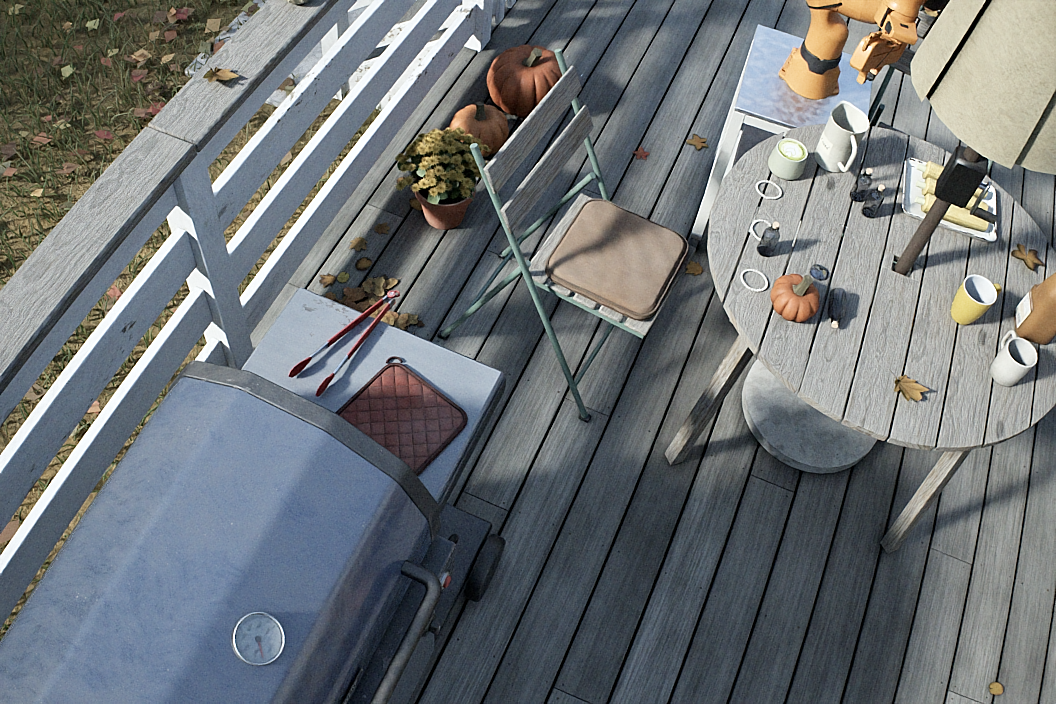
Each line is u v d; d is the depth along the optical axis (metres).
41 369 1.832
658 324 3.007
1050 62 1.512
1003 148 1.665
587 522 2.622
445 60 3.406
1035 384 2.126
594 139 3.435
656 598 2.515
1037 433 2.899
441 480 1.685
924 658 2.464
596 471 2.710
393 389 1.769
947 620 2.530
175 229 2.190
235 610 1.271
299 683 1.297
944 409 2.060
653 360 2.932
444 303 2.984
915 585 2.584
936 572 2.610
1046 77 1.533
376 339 1.835
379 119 3.091
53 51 4.244
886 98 3.733
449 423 1.738
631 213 2.584
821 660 2.447
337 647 1.363
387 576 1.453
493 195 2.249
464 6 3.507
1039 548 2.673
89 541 1.317
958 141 3.637
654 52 3.742
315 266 3.023
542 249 2.544
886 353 2.128
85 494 2.175
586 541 2.591
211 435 1.393
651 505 2.665
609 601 2.501
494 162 2.199
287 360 1.792
